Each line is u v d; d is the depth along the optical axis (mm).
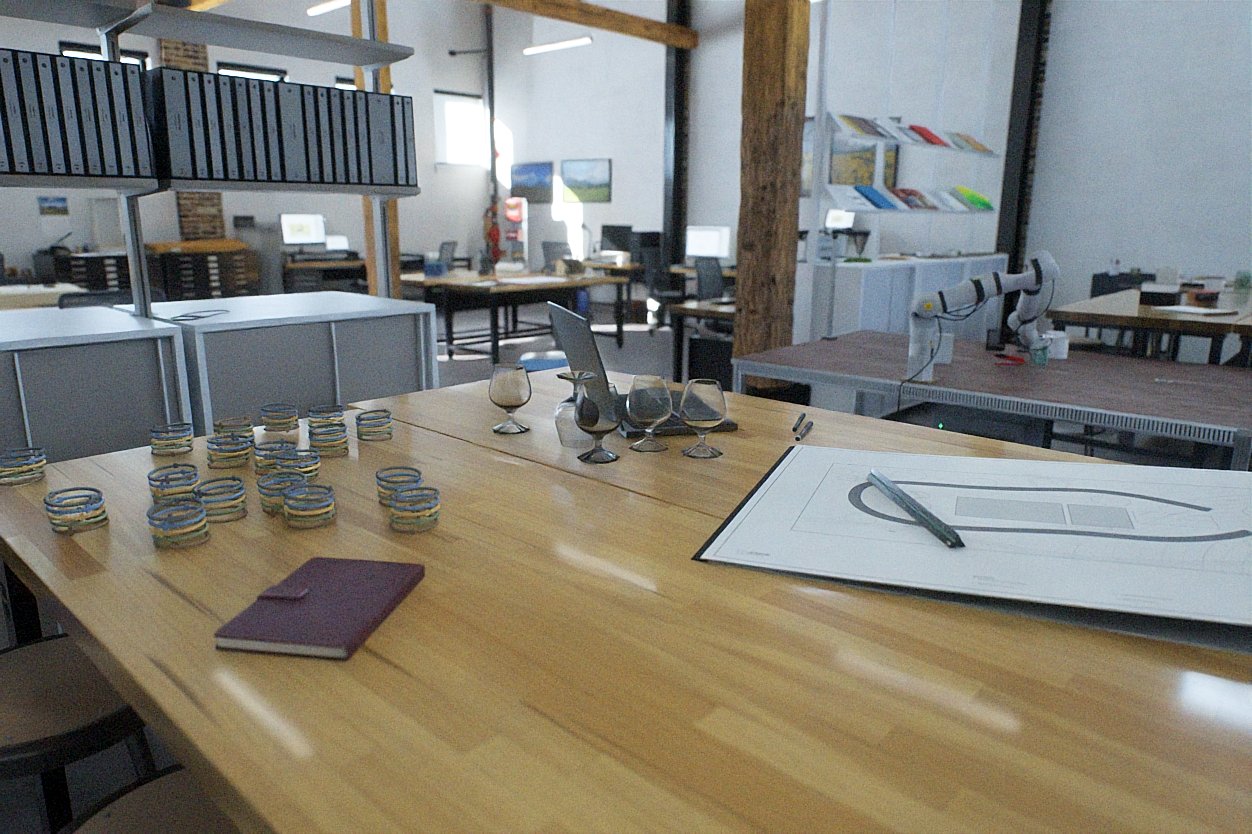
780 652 886
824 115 5205
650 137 11236
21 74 2067
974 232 8581
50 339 2145
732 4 10057
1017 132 7927
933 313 3154
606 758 712
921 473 1452
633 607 985
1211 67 7049
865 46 9036
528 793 668
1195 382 3270
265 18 10773
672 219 10910
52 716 1162
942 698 804
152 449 1590
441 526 1234
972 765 706
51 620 2255
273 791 669
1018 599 967
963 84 8418
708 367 6224
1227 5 6912
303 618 916
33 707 1182
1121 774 696
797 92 4749
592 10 9139
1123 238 7690
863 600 1006
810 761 710
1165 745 734
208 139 2401
